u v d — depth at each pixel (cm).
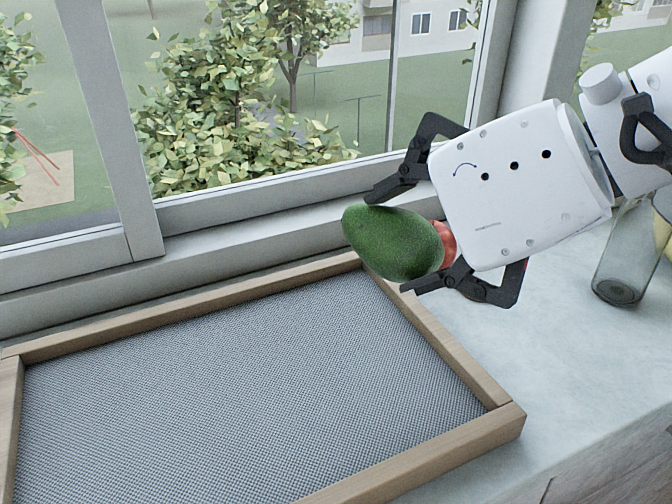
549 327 56.1
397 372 48.6
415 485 39.7
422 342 52.1
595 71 27.5
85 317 58.7
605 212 30.3
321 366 49.4
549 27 64.7
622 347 53.3
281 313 56.3
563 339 54.5
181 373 48.8
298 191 69.0
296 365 49.6
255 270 66.1
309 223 66.9
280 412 44.8
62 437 42.8
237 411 44.9
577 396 47.8
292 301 58.1
